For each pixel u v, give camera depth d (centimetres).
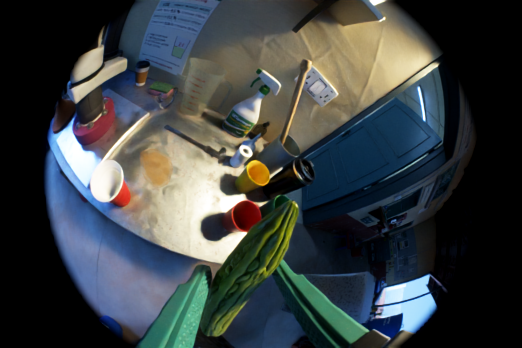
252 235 7.8
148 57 25.1
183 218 27.4
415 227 210.8
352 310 46.1
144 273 48.5
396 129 95.5
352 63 27.1
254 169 40.8
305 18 15.4
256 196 44.3
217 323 6.1
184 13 13.7
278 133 58.5
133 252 50.8
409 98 126.4
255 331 63.7
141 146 26.1
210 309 6.5
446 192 58.4
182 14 13.8
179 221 26.4
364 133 139.2
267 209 36.9
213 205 33.9
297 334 75.7
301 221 169.5
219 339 37.0
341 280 76.8
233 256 7.8
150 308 33.8
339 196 137.3
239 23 21.6
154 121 31.0
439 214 115.4
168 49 25.3
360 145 139.3
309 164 38.9
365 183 114.6
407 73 18.2
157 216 23.4
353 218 140.4
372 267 281.8
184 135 36.4
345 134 168.8
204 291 6.0
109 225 44.7
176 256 71.3
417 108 116.2
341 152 164.2
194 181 33.3
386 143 105.2
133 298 29.6
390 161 95.4
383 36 12.3
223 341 35.3
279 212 7.9
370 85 31.0
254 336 59.2
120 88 22.5
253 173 42.0
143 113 27.5
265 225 7.8
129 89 25.7
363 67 26.6
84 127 9.0
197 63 33.3
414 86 84.4
